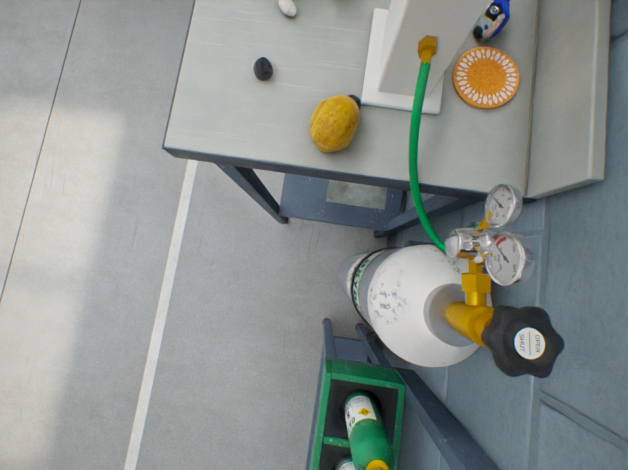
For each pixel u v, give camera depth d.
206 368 1.218
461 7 0.251
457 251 0.293
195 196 1.303
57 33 1.402
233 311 1.244
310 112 0.393
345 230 1.279
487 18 0.376
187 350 1.227
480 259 0.290
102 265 1.272
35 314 1.250
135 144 1.334
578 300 0.310
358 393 0.642
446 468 0.521
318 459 0.615
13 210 1.304
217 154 0.389
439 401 0.569
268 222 1.287
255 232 1.282
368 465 0.451
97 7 1.416
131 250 1.278
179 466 1.175
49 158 1.330
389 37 0.329
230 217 1.291
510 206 0.243
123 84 1.369
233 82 0.399
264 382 1.209
